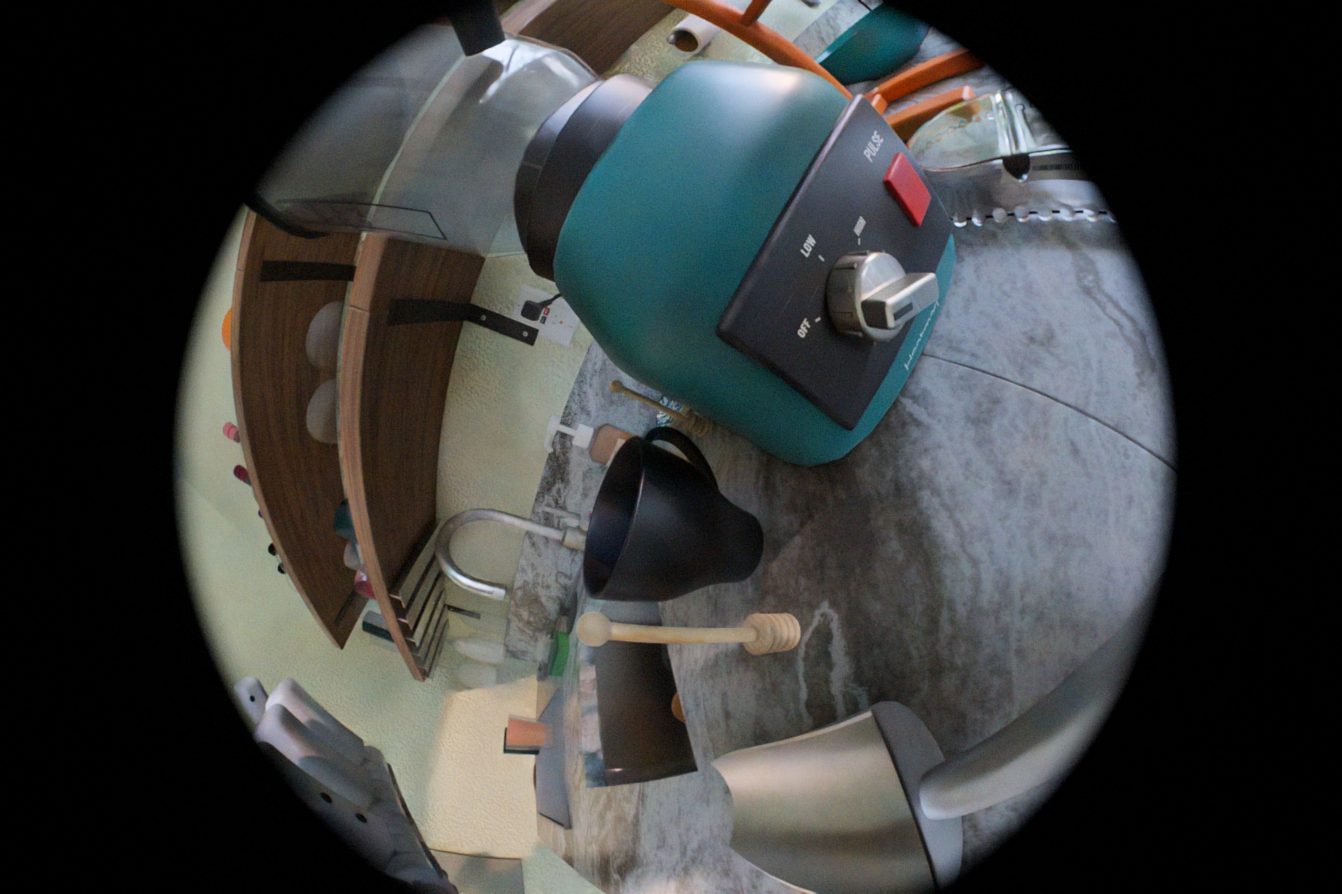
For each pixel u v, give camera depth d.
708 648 0.169
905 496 0.096
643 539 0.106
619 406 0.467
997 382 0.066
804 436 0.111
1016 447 0.057
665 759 0.306
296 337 0.168
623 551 0.103
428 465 0.401
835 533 0.123
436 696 0.520
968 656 0.050
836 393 0.089
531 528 0.437
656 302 0.075
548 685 0.590
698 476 0.138
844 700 0.082
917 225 0.059
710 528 0.126
